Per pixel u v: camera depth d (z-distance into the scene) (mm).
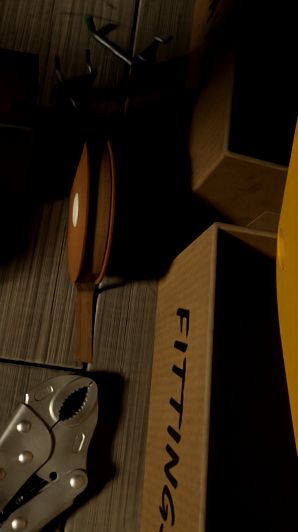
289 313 81
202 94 389
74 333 377
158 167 430
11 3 431
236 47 335
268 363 408
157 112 443
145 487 357
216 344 400
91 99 429
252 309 416
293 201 72
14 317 368
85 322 381
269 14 480
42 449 335
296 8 422
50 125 413
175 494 296
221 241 322
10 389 355
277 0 466
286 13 440
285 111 416
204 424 269
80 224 321
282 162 406
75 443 344
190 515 269
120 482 360
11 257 378
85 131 414
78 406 367
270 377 405
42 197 396
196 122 390
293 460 393
